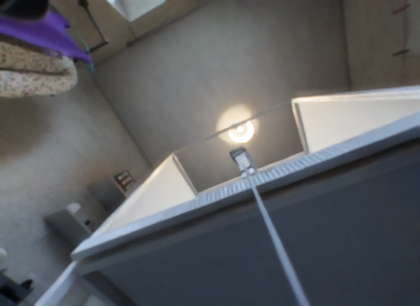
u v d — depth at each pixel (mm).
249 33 1582
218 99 1826
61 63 895
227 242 409
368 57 1447
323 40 1598
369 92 595
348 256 425
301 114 1194
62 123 1224
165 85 1774
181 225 369
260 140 2011
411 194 346
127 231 390
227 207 354
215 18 1539
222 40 1607
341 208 363
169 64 1694
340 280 465
